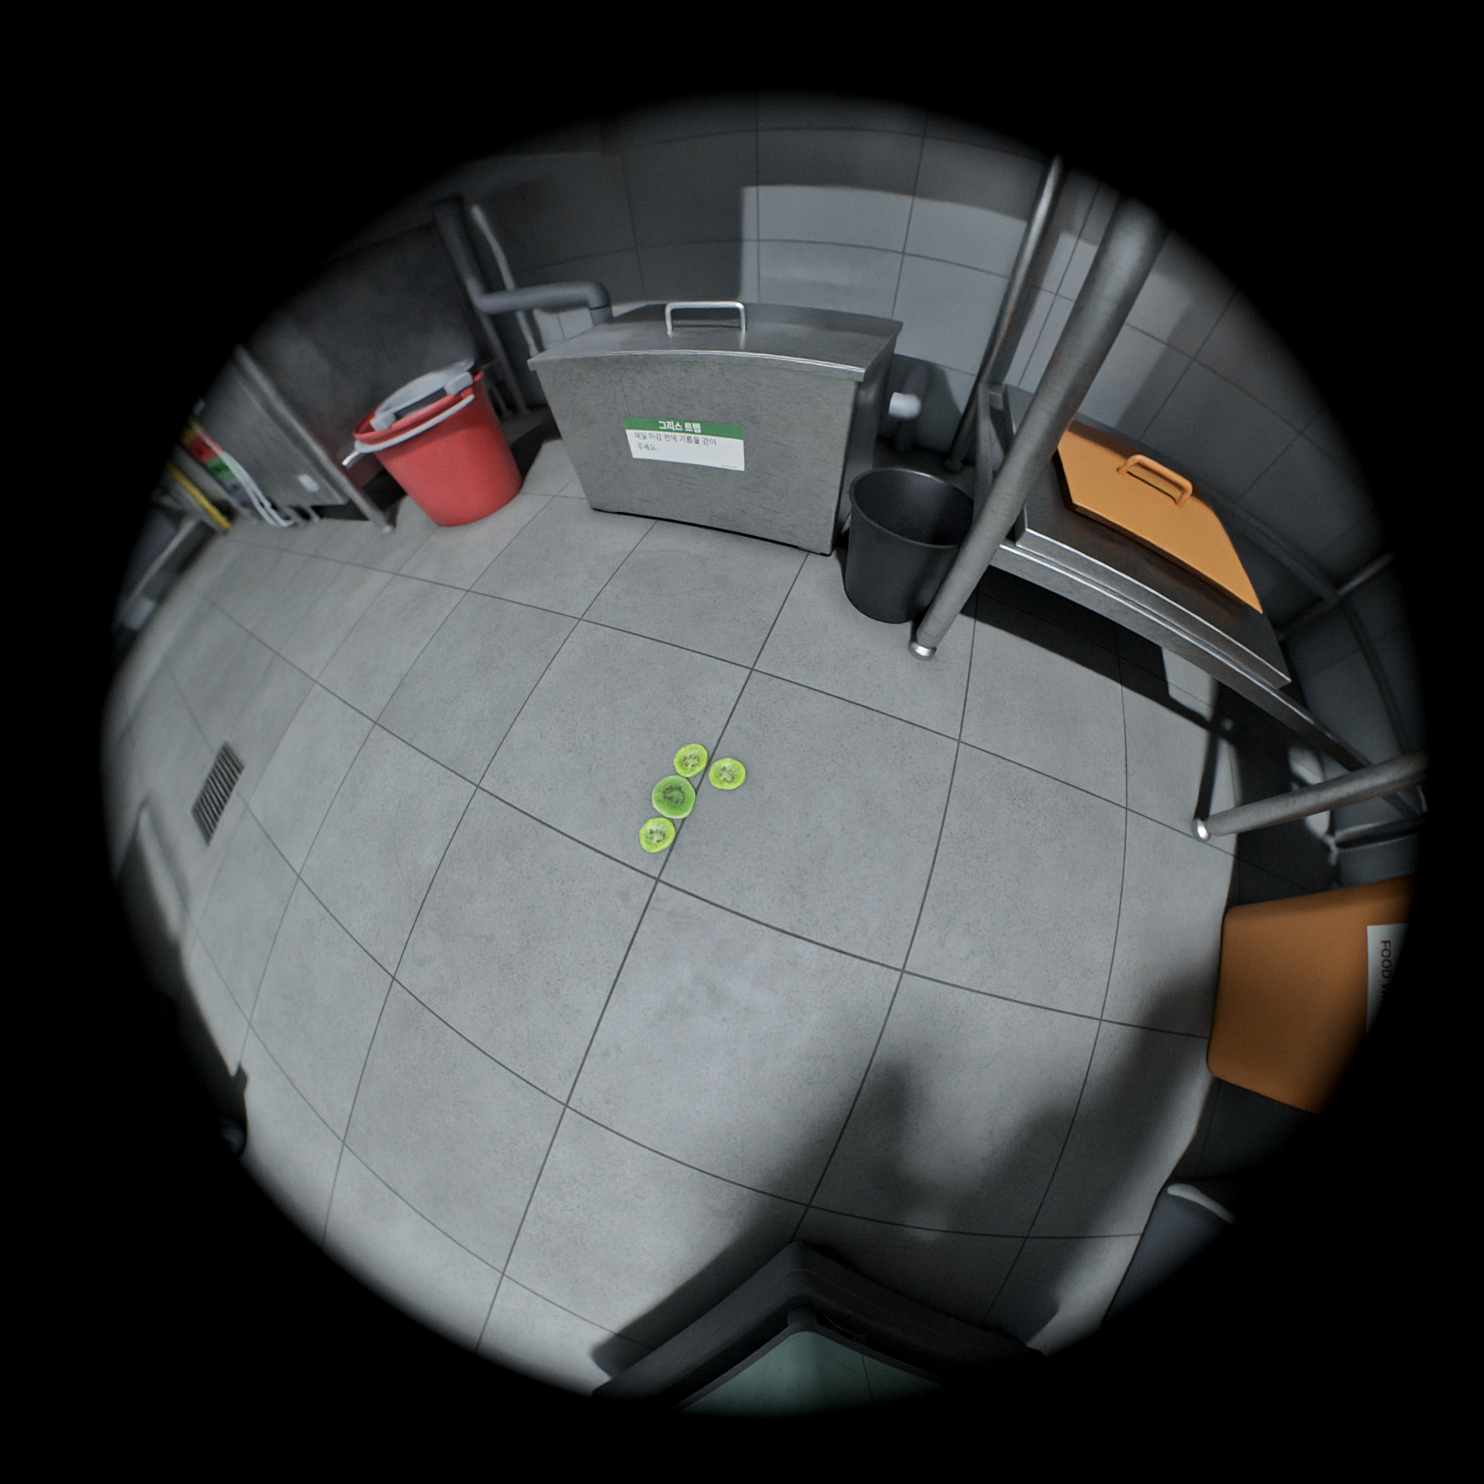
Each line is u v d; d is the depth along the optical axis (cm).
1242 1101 26.0
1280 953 25.9
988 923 39.4
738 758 47.0
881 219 36.5
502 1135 29.7
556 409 45.3
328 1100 27.8
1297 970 22.9
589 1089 32.7
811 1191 28.6
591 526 64.4
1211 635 29.6
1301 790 26.2
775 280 51.6
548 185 35.1
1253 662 28.4
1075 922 38.8
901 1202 27.6
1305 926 23.8
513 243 46.6
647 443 48.4
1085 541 32.2
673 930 39.7
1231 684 31.7
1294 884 37.3
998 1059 33.5
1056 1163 27.6
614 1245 25.2
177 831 40.3
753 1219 27.3
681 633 54.1
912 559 41.0
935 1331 16.4
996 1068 33.1
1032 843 42.7
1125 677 52.2
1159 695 51.1
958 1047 34.4
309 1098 27.3
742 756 47.1
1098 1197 24.8
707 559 59.8
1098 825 43.2
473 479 59.6
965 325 48.8
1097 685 51.4
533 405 92.7
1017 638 54.3
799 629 54.2
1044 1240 23.5
